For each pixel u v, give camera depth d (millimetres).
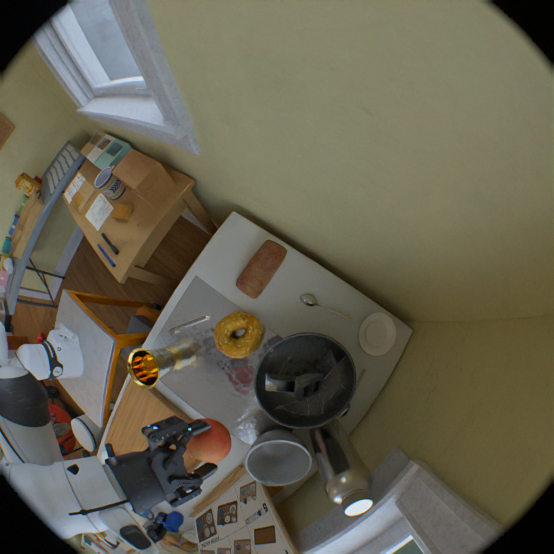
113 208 504
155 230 498
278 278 471
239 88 170
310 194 305
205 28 91
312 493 300
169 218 563
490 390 148
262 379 379
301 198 331
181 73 167
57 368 287
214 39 106
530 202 68
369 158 177
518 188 73
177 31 94
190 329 443
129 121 286
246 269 431
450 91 65
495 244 132
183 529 258
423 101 88
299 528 204
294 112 174
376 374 422
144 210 502
